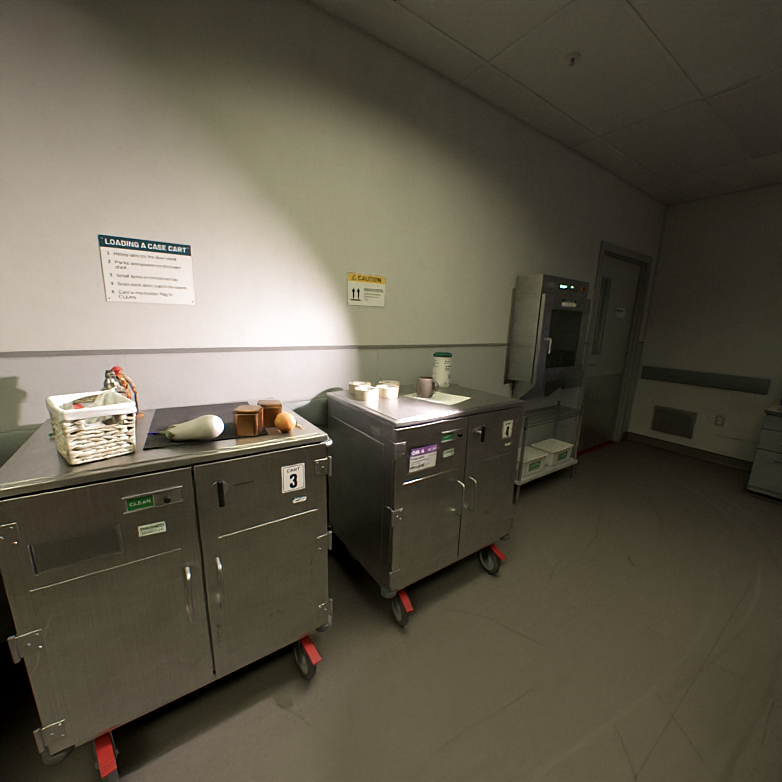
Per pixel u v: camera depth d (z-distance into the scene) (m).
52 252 1.208
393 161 1.880
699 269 3.663
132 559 0.914
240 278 1.567
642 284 3.915
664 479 3.255
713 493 2.997
